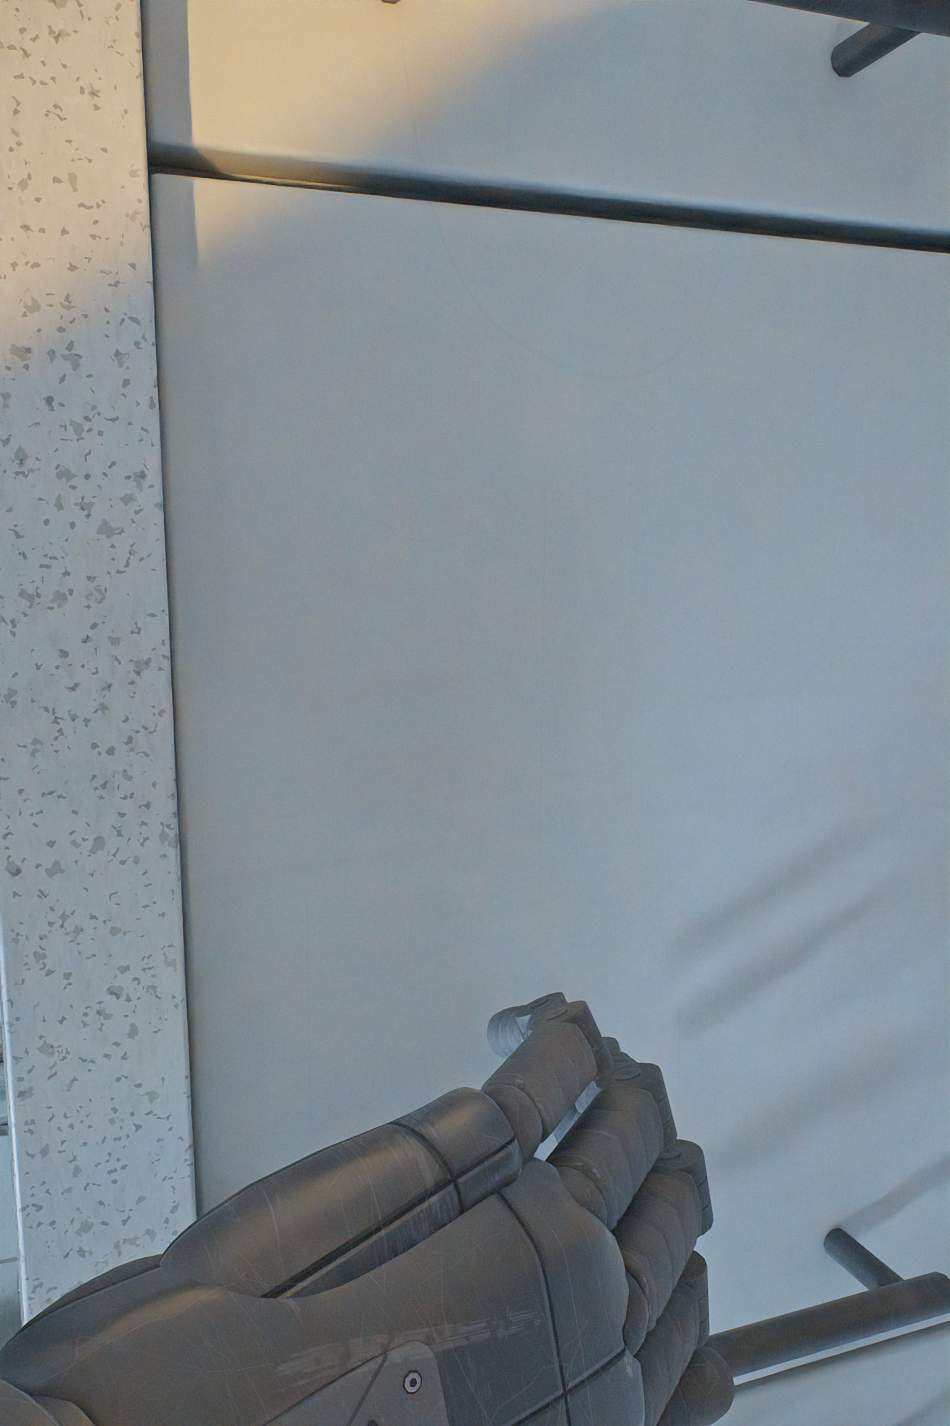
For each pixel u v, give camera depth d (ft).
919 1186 1.186
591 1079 0.753
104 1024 0.807
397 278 0.891
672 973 1.051
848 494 1.060
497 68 0.900
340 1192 0.608
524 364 0.935
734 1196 1.104
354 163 0.874
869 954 1.129
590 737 0.994
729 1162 1.097
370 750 0.926
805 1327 1.003
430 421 0.913
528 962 0.998
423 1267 0.605
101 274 0.752
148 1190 0.831
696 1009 1.064
